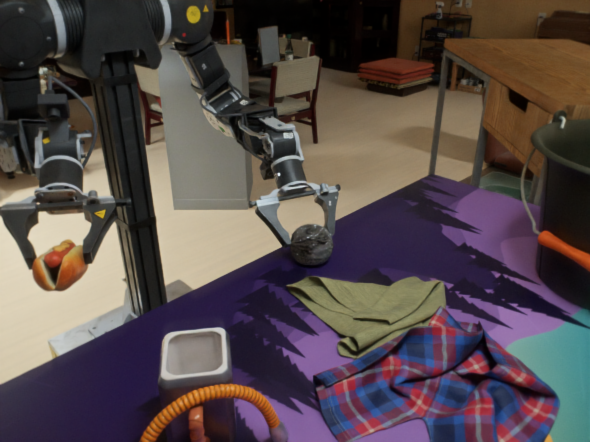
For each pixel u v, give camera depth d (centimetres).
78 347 71.1
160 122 389.9
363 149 379.7
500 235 100.2
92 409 61.2
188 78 255.3
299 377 66.1
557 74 138.3
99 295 214.1
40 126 76.4
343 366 64.6
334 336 73.3
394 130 422.2
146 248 105.0
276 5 586.4
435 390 63.3
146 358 69.2
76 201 68.2
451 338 66.4
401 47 623.6
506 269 89.1
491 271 88.5
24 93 81.0
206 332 57.0
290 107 369.9
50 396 63.0
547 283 83.6
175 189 281.9
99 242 66.6
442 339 66.8
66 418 60.0
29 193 308.5
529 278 86.5
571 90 121.1
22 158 81.9
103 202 68.0
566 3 476.4
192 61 99.0
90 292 216.0
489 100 152.6
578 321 76.1
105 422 59.5
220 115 98.0
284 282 85.6
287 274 87.8
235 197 284.3
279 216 280.3
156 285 110.0
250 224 271.8
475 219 106.4
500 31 529.8
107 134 93.6
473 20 547.2
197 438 48.2
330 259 92.2
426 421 59.2
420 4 586.9
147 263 106.4
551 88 122.9
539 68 145.9
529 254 93.6
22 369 174.9
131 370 67.2
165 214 282.6
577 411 60.8
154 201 297.9
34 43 76.6
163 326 75.3
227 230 265.8
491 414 57.1
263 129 99.1
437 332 67.2
